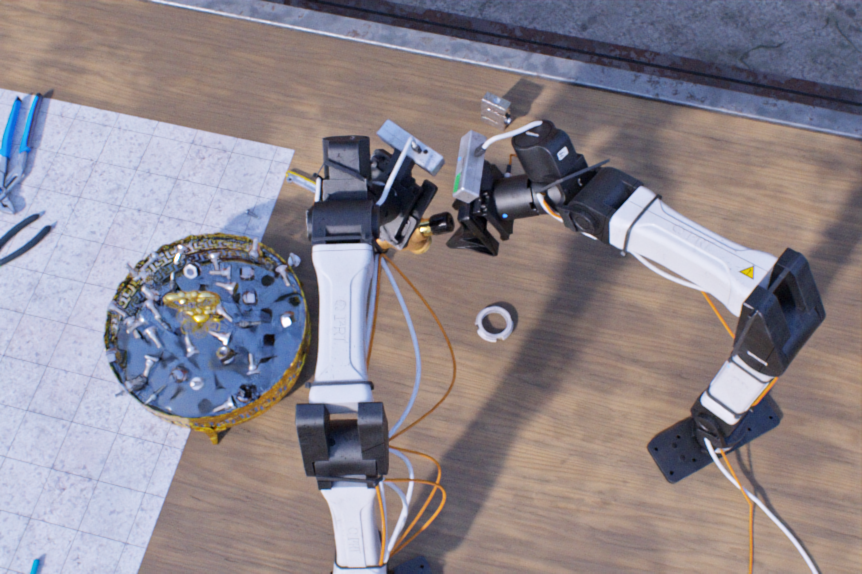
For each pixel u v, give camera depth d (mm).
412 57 1664
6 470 1341
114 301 1344
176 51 1673
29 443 1358
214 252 1355
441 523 1304
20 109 1619
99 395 1389
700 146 1577
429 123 1601
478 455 1346
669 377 1397
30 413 1378
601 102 1618
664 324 1434
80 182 1553
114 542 1295
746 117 1596
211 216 1523
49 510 1315
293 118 1608
